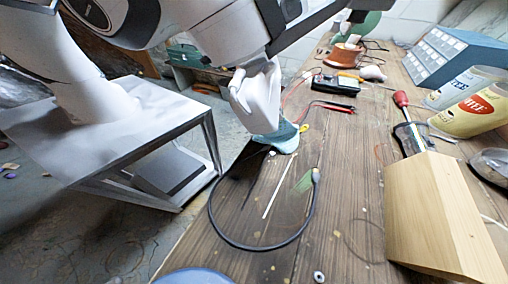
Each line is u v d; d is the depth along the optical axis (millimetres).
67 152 365
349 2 130
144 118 464
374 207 260
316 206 254
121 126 435
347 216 246
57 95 364
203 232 217
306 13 157
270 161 309
